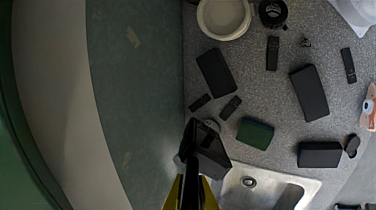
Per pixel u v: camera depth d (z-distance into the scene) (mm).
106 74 240
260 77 336
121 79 270
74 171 202
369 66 161
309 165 283
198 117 477
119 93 272
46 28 134
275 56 294
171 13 355
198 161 140
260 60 323
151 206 418
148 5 284
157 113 382
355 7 112
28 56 122
